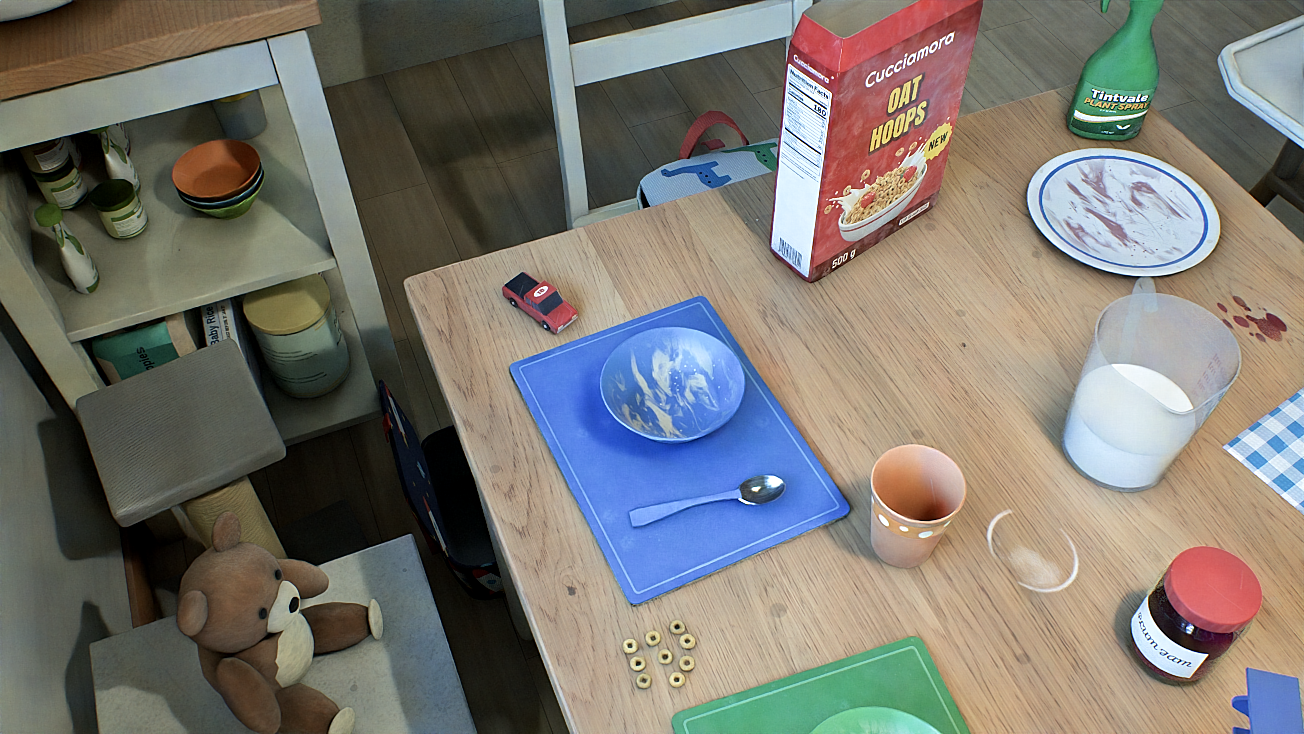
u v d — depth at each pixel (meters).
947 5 1.043
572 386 1.112
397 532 1.890
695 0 2.847
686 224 1.262
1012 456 1.061
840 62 0.995
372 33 2.590
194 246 1.607
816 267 1.184
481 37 2.707
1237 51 1.401
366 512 1.916
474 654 1.752
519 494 1.042
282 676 1.182
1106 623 0.954
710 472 1.047
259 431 1.365
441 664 1.271
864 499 1.034
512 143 2.510
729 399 1.059
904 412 1.095
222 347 1.449
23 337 1.613
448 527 1.888
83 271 1.523
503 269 1.222
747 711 0.903
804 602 0.970
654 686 0.924
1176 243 1.219
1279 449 1.060
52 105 1.276
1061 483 1.042
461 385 1.123
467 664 1.742
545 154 2.486
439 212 2.374
